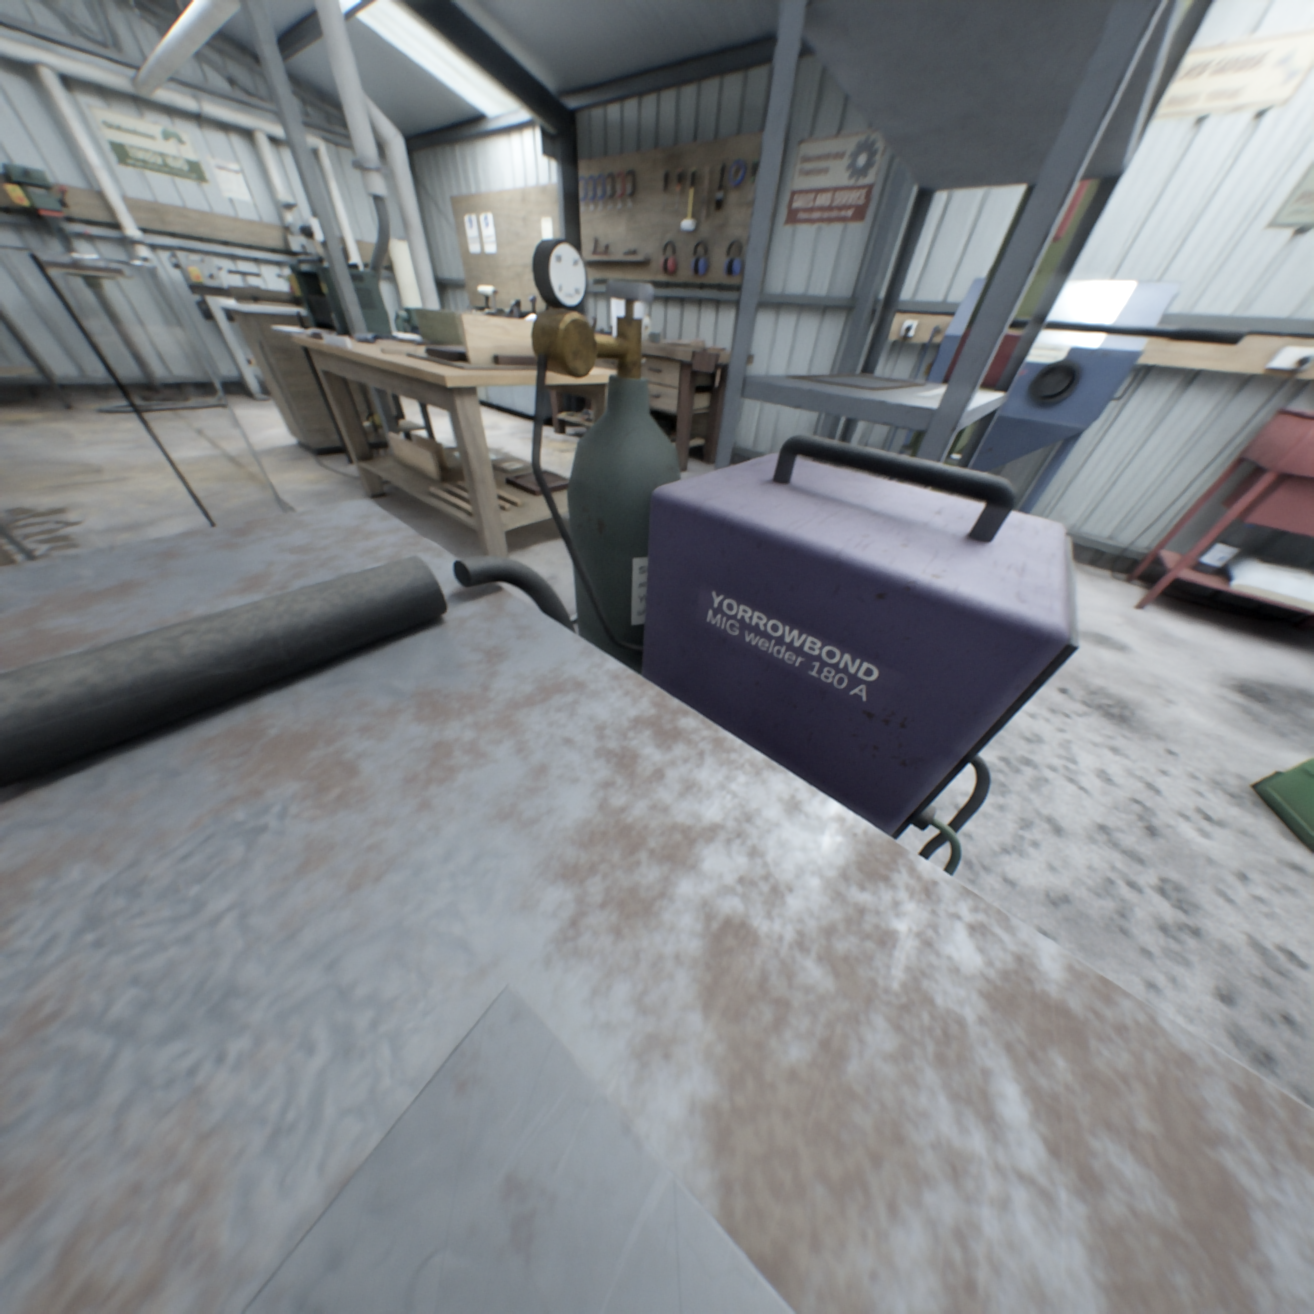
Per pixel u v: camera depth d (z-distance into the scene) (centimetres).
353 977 9.9
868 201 251.6
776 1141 8.4
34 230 331.0
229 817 12.6
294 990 9.6
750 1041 9.6
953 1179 8.2
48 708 12.2
